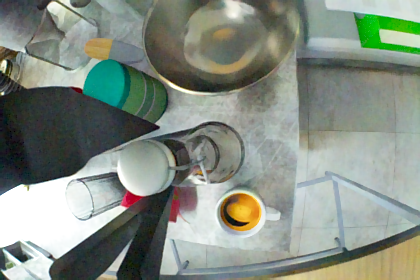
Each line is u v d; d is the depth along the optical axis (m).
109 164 0.360
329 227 1.036
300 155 1.096
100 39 0.315
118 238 0.087
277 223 0.281
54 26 0.300
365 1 0.167
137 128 0.081
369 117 0.983
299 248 1.080
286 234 0.276
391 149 0.939
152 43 0.259
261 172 0.289
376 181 0.964
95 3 0.388
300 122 1.098
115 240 0.085
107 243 0.082
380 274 0.265
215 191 0.306
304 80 1.091
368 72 0.980
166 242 1.311
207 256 1.232
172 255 1.299
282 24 0.237
